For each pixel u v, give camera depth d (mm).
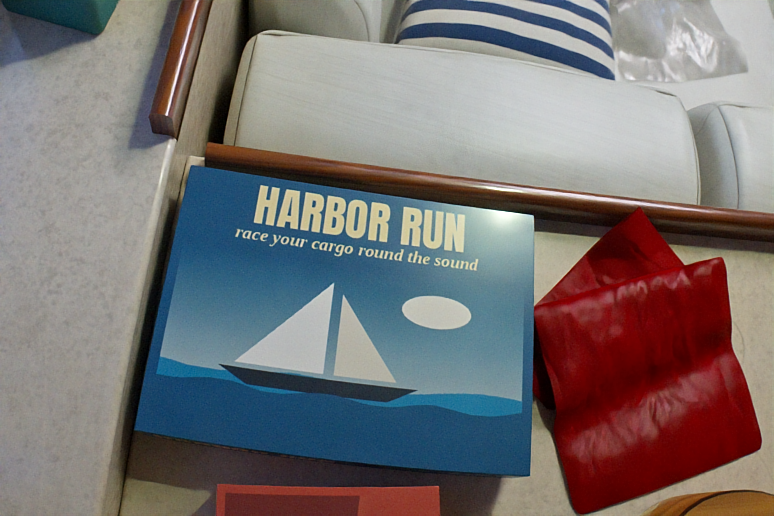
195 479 461
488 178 661
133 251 480
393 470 485
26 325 440
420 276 515
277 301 489
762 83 1292
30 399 417
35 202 485
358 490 436
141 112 535
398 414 462
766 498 440
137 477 455
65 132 516
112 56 556
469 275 521
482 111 686
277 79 680
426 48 737
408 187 572
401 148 660
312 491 432
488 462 452
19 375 423
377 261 516
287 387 460
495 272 525
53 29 560
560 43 1117
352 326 488
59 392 423
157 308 520
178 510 448
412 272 515
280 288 495
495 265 528
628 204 590
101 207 492
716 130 754
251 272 497
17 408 412
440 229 536
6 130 509
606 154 684
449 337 494
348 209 533
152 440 470
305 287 498
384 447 449
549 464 501
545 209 588
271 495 426
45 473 395
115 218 490
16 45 547
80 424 415
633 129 705
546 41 1113
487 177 661
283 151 651
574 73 752
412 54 724
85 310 453
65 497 390
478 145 668
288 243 513
